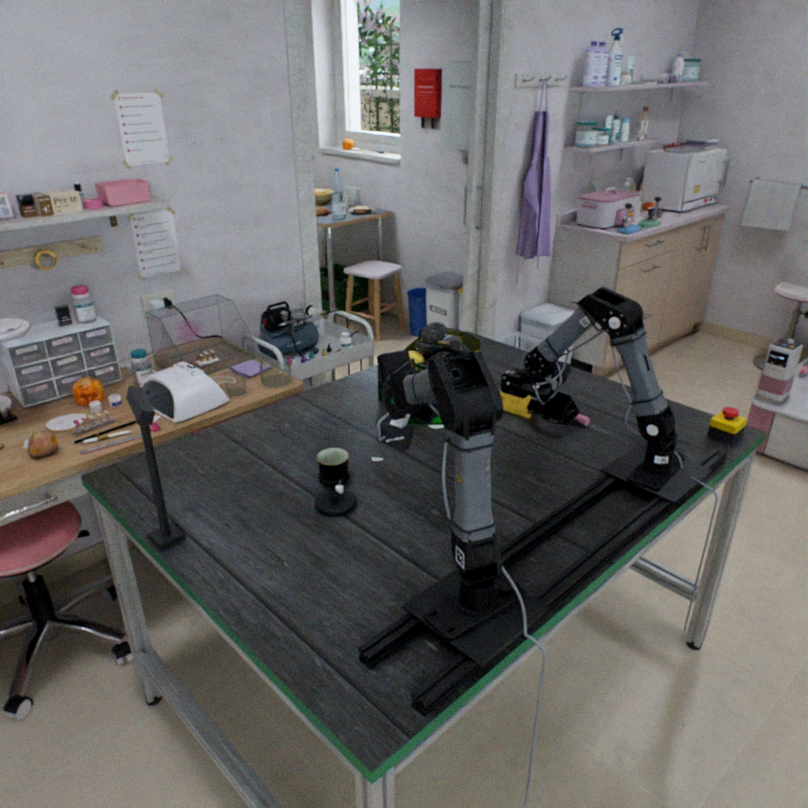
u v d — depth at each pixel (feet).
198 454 5.769
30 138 6.491
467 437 3.508
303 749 6.170
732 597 7.870
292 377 7.386
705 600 6.864
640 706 6.558
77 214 6.480
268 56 7.809
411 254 15.554
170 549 4.654
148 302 7.726
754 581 8.107
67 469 5.784
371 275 14.428
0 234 6.590
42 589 6.883
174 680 5.966
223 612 4.122
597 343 12.763
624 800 5.731
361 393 6.799
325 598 4.224
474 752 6.134
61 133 6.653
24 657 6.622
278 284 8.941
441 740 6.244
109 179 7.093
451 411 3.461
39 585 6.840
